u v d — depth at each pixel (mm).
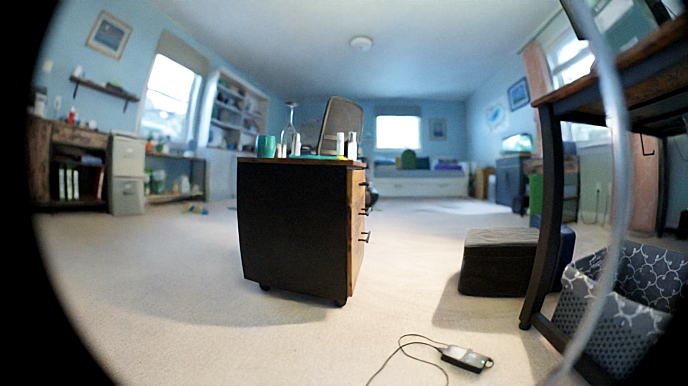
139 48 1118
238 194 667
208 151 2292
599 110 380
